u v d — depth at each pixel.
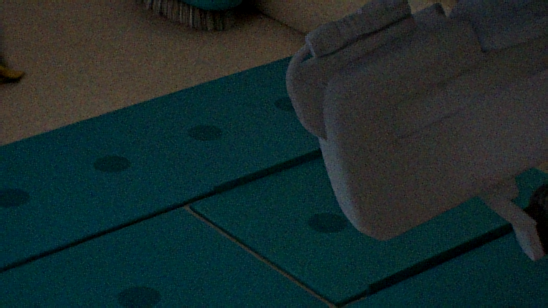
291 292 1.090
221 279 1.104
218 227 1.180
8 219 1.178
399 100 0.594
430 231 1.173
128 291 1.086
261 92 1.401
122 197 1.214
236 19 1.578
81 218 1.182
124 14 1.585
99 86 1.419
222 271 1.114
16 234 1.157
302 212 1.197
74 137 1.310
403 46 0.591
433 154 0.605
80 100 1.391
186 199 1.214
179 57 1.485
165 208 1.201
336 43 0.593
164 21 1.569
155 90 1.413
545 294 1.093
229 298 1.081
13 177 1.241
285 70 1.448
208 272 1.113
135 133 1.319
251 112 1.362
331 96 0.592
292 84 0.595
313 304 1.076
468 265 1.128
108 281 1.098
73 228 1.167
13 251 1.134
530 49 0.604
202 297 1.082
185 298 1.080
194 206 1.203
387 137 0.598
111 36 1.530
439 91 0.600
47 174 1.247
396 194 0.607
